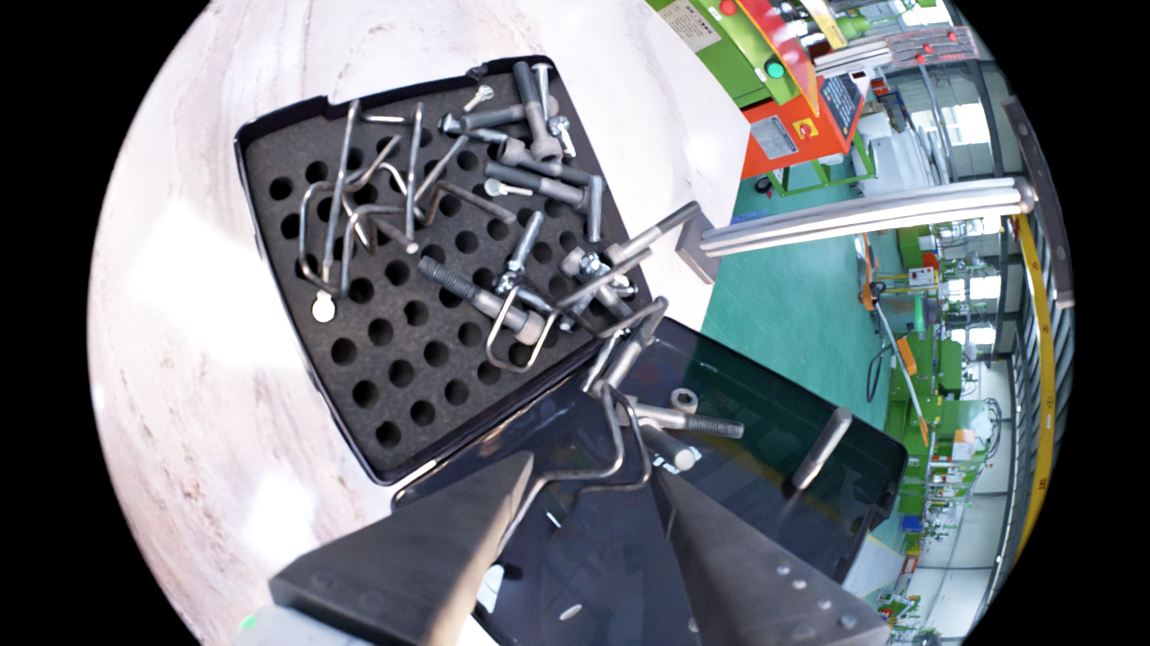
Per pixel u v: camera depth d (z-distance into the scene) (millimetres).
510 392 212
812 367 2507
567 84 317
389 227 133
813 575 76
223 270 163
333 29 191
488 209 143
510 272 214
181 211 139
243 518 157
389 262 180
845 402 3049
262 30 152
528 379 219
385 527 86
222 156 155
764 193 2057
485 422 193
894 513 6443
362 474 211
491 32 271
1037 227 6797
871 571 5424
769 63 731
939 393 4357
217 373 159
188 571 114
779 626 58
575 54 324
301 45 177
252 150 136
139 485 103
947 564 12200
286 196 172
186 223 143
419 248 190
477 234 209
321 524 190
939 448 4596
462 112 207
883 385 4282
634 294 256
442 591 67
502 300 204
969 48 418
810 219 298
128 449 102
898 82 8058
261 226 141
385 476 168
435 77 244
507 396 212
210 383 155
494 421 199
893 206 235
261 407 176
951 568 11664
